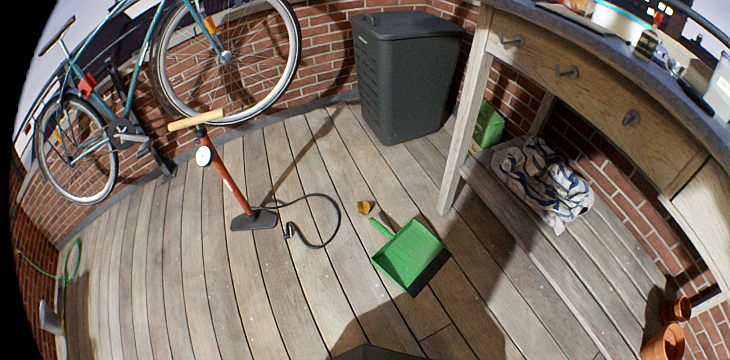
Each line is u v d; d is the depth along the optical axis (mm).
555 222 724
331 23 1170
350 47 1353
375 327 807
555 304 903
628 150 347
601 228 789
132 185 936
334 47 1298
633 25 396
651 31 261
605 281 659
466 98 678
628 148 346
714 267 225
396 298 882
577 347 786
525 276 976
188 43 747
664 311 577
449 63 1113
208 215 975
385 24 943
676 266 639
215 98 1068
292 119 1464
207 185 1082
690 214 264
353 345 757
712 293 461
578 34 317
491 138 1092
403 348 771
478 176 877
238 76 1076
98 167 649
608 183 860
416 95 1175
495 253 1033
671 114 253
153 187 1012
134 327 527
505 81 1140
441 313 862
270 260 902
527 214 806
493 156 872
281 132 1379
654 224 710
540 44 415
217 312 722
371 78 1110
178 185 1053
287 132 1382
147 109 784
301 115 1495
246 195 1078
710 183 219
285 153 1273
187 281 760
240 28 891
